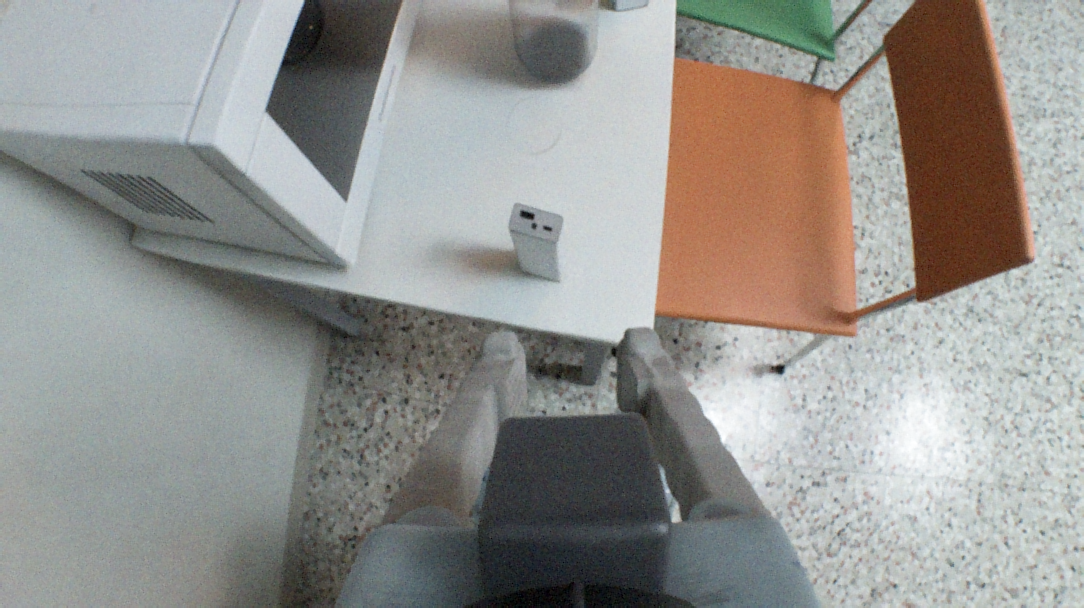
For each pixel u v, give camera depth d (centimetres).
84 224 52.5
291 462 116.5
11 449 44.7
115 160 34.8
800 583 8.5
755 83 88.1
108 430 59.1
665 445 18.1
